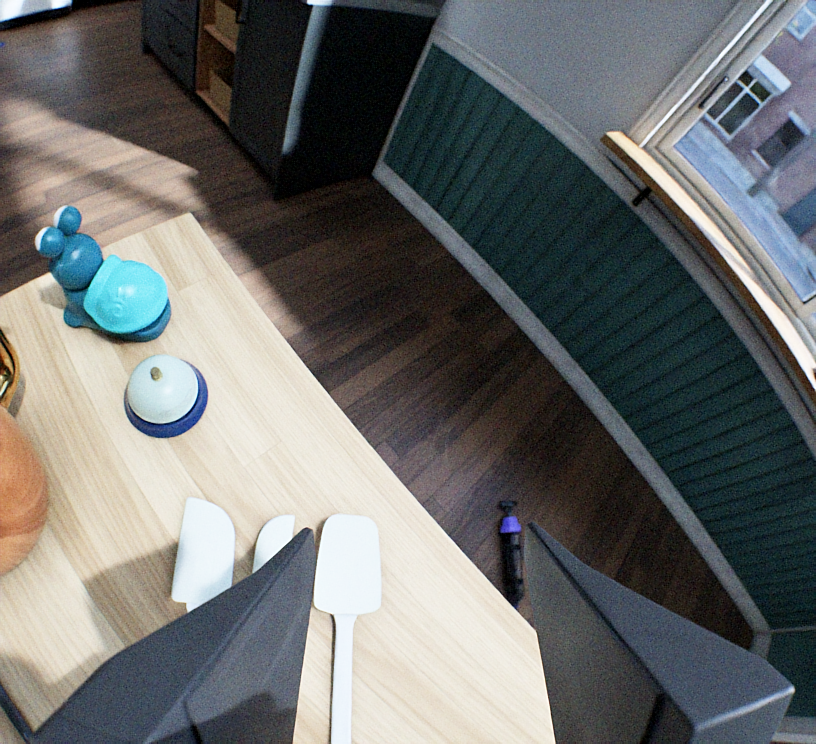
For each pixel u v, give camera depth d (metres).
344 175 1.847
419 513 0.388
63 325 0.328
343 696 0.277
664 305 1.312
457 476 1.383
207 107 1.783
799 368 0.895
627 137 1.088
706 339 1.248
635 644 0.054
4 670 0.183
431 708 0.301
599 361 1.639
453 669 0.325
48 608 0.224
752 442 1.265
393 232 1.830
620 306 1.446
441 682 0.316
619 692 0.052
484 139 1.469
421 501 1.293
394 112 1.669
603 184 1.249
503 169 1.490
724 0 0.666
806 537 1.201
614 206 1.264
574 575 0.079
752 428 1.244
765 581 1.432
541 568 0.095
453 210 1.773
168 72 1.853
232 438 0.353
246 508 0.330
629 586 1.429
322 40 1.081
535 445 1.572
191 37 1.429
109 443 0.305
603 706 0.056
